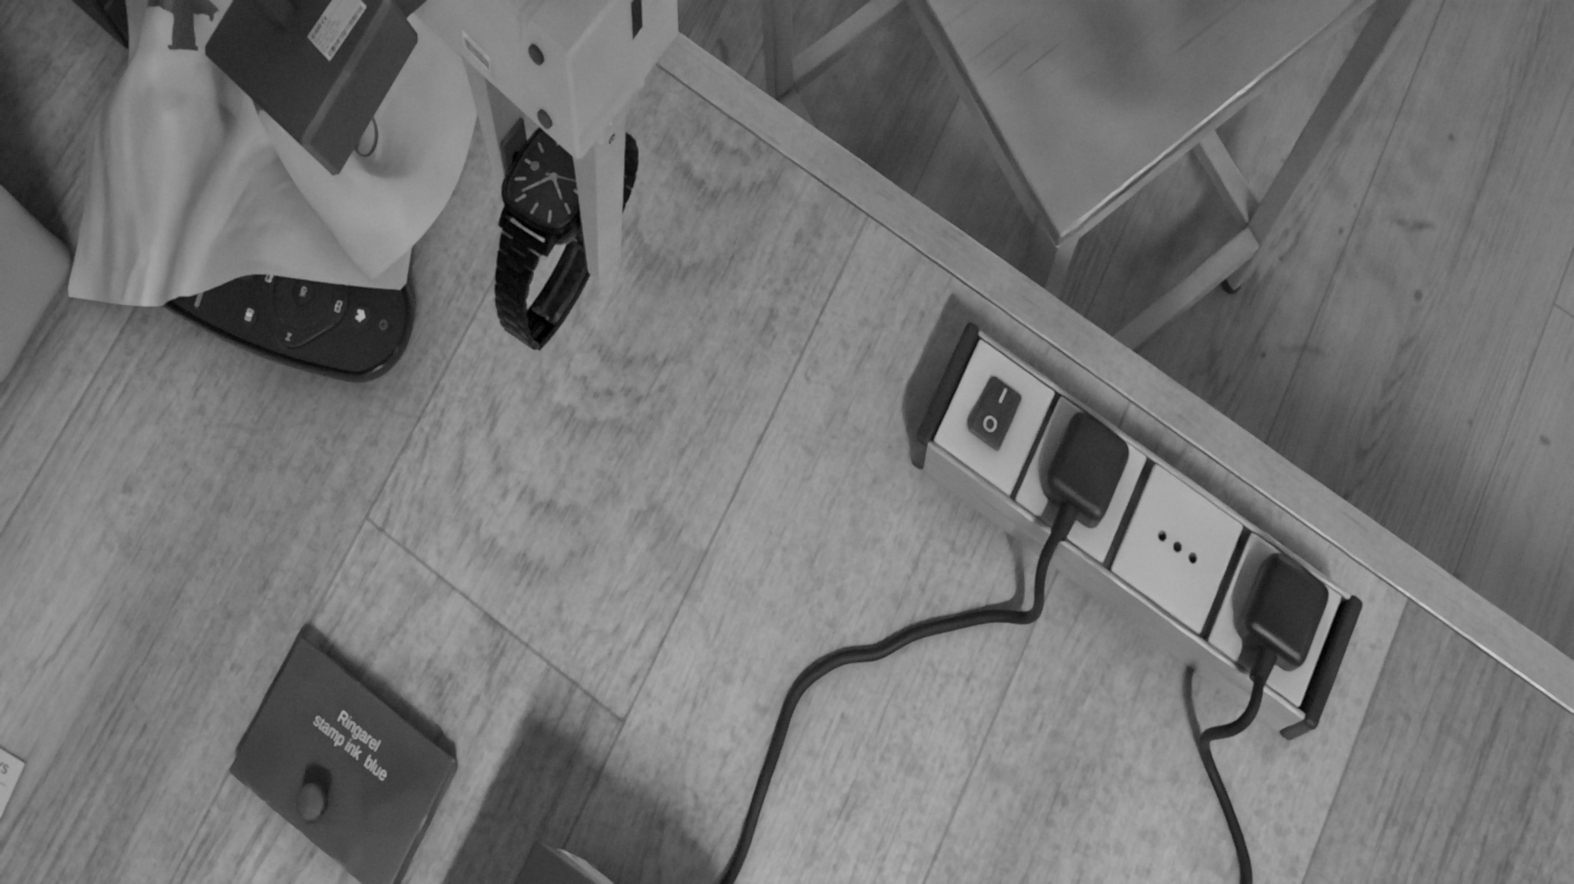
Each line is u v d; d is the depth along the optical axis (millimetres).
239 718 811
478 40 489
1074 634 817
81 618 825
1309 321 1723
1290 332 1720
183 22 802
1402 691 808
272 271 828
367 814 781
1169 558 780
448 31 501
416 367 856
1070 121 1055
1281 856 789
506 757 805
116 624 824
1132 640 816
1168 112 1056
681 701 811
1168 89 1060
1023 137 1053
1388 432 1692
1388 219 1751
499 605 824
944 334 857
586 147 494
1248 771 799
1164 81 1061
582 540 832
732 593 824
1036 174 1046
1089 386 849
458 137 827
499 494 838
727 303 863
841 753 804
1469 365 1709
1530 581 1651
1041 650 815
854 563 827
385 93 425
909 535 831
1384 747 802
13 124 893
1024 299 862
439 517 836
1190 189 1762
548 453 844
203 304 842
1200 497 788
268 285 842
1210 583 777
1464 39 1803
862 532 831
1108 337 856
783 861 791
